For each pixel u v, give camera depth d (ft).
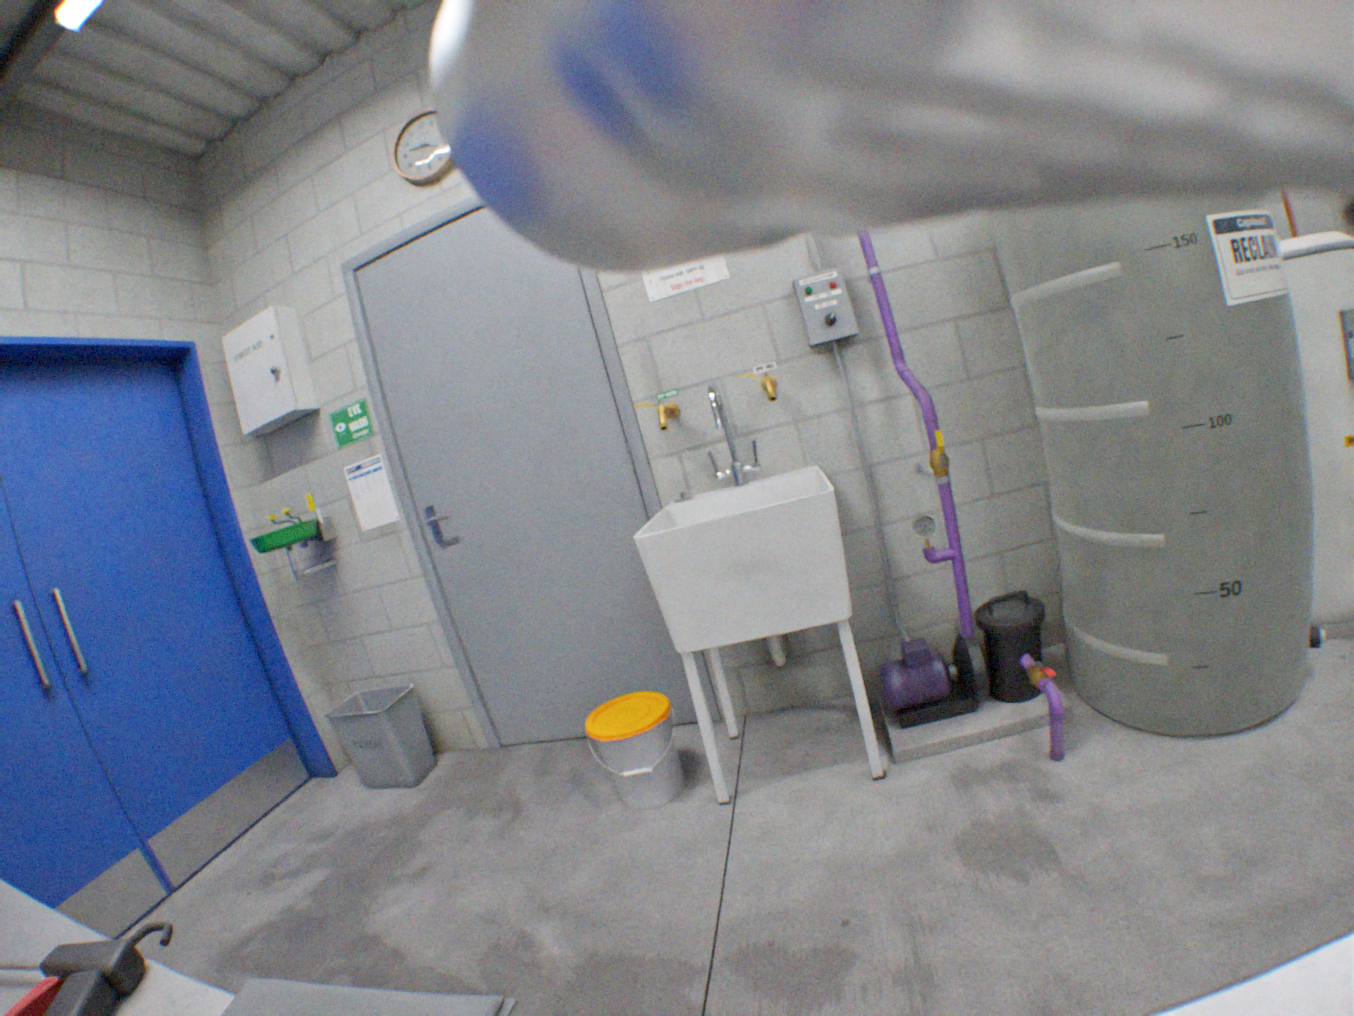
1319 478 3.729
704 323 6.163
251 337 6.719
